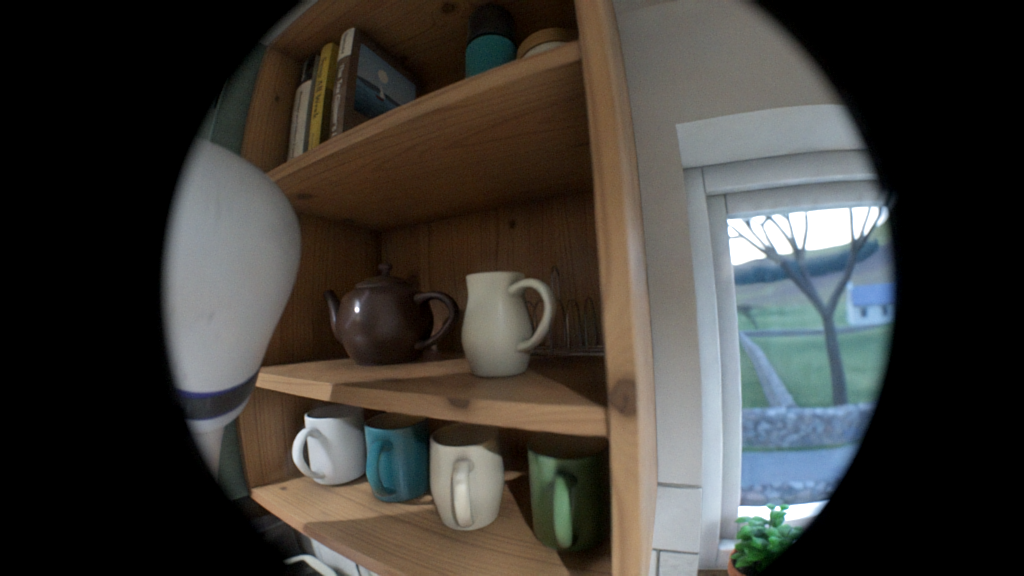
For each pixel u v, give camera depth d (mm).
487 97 246
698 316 557
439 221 573
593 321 429
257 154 410
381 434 363
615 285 188
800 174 496
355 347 385
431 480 322
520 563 261
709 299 551
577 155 353
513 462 470
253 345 189
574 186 445
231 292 155
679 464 406
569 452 348
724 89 402
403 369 366
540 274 491
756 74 385
